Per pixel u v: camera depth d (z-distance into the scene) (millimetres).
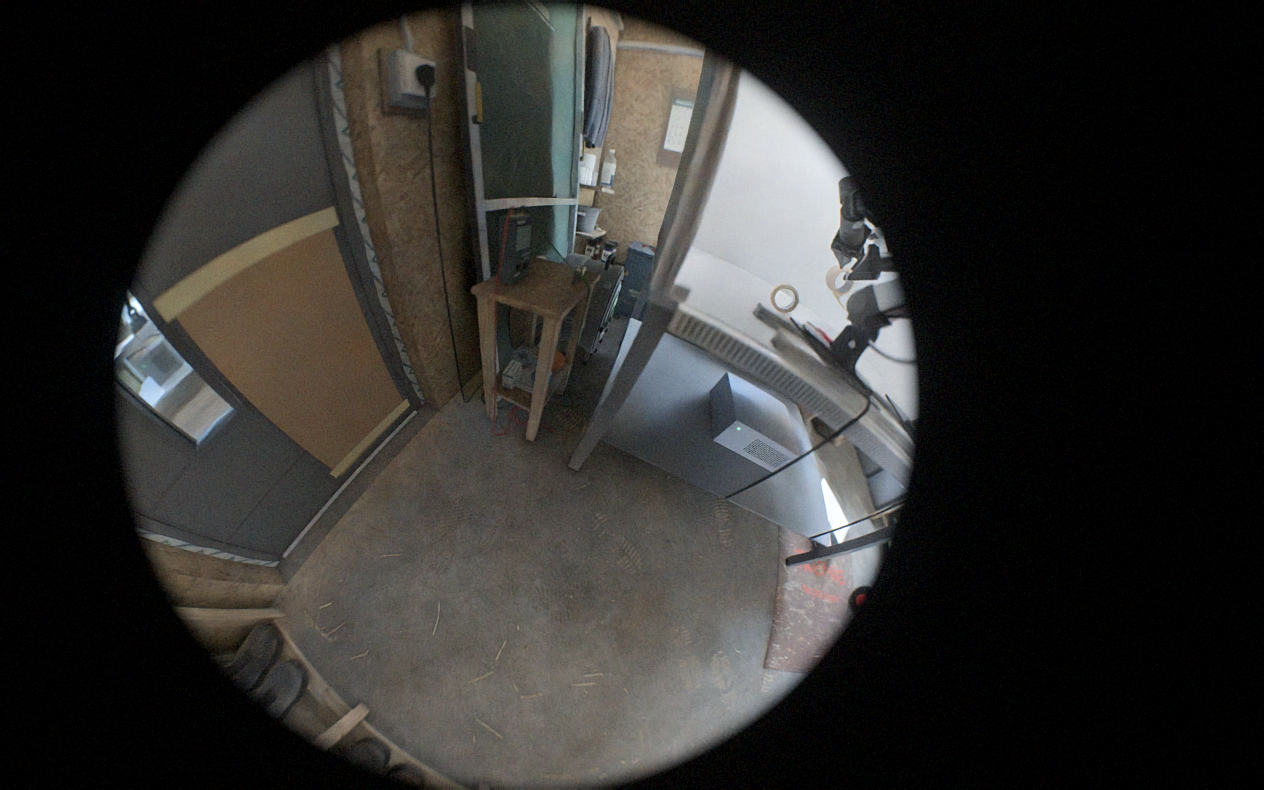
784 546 602
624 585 618
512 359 941
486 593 605
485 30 178
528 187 670
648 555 680
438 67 237
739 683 289
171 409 862
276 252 310
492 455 935
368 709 288
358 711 261
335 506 730
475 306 950
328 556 605
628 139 1036
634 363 449
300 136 203
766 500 564
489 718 331
